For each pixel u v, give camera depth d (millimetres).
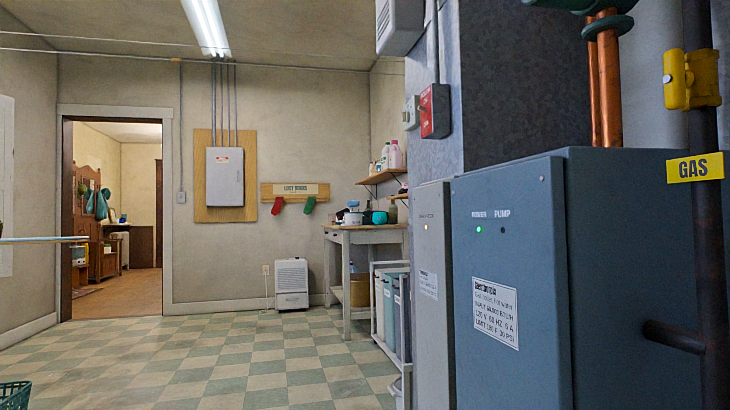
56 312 3768
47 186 3677
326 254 4229
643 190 518
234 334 3292
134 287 5845
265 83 4334
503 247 601
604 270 498
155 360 2708
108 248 6714
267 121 4321
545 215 507
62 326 3674
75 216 6109
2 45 3089
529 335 542
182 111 4126
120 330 3493
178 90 4125
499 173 609
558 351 489
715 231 424
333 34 3675
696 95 433
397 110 3583
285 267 4018
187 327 3545
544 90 886
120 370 2535
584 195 496
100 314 4133
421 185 992
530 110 876
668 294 520
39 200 3549
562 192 498
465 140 836
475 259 685
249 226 4232
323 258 4400
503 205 599
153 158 8439
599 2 566
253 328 3464
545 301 509
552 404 498
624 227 508
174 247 4053
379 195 4234
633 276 508
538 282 522
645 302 511
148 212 8373
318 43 3856
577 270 490
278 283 3994
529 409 544
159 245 8377
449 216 818
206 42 3332
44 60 3655
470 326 706
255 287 4220
